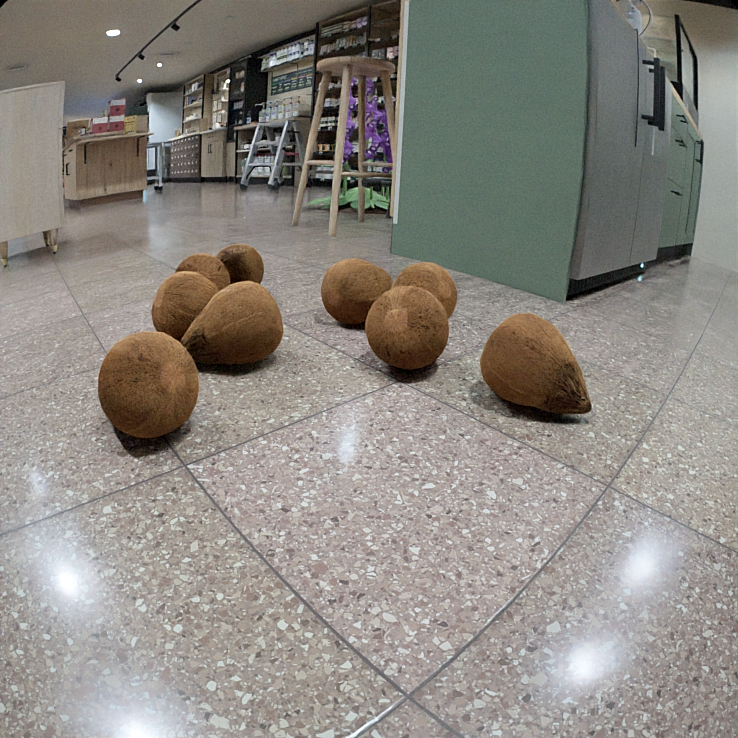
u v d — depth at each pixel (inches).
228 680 9.30
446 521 15.38
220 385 23.51
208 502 15.49
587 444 19.87
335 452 18.84
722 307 50.39
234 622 11.05
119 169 159.37
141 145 161.57
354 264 30.47
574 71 32.16
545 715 8.44
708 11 68.66
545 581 12.74
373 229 75.31
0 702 6.41
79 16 112.16
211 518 14.77
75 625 9.70
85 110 335.78
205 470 17.12
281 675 9.67
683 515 14.98
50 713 6.85
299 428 20.31
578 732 7.78
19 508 13.36
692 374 28.07
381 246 60.89
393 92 166.47
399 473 17.78
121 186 163.27
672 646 9.62
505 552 13.98
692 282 64.35
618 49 33.10
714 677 8.12
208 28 169.47
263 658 10.09
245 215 91.33
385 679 9.77
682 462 18.33
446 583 12.84
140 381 16.28
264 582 12.52
